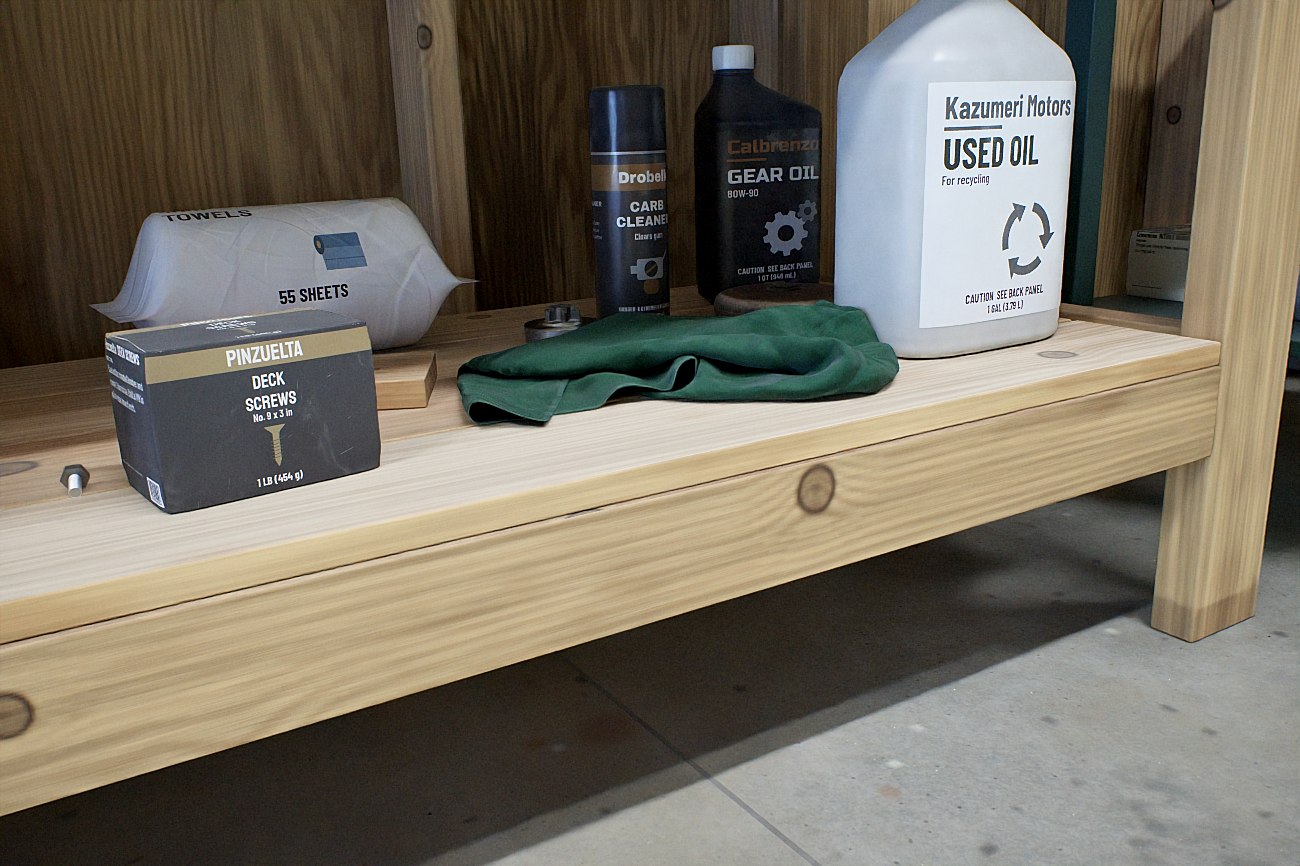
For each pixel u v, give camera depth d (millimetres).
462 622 529
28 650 430
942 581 1020
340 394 552
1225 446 848
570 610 561
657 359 720
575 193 1230
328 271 803
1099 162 1127
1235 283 808
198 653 466
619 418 659
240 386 520
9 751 435
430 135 1040
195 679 467
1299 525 1127
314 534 485
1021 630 918
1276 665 848
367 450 568
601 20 1202
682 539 589
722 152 987
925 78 735
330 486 549
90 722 449
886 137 761
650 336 796
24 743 437
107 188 986
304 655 491
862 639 911
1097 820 670
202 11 996
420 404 696
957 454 689
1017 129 771
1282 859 630
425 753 765
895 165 759
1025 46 770
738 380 701
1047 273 822
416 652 520
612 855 652
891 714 796
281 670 487
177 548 472
